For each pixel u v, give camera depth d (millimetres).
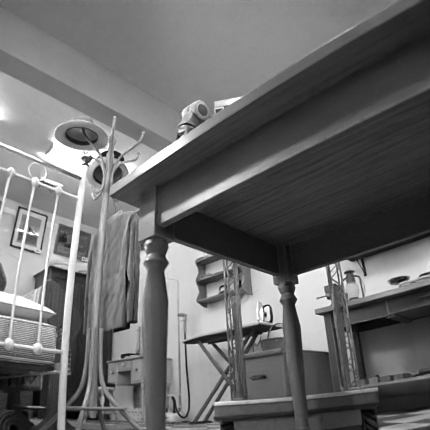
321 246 1377
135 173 1015
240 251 1286
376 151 954
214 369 4013
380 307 2563
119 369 4413
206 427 2874
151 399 815
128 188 1050
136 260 1950
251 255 1326
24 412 4521
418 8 581
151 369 843
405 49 646
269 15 3344
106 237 2195
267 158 800
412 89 615
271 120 828
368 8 3276
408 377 2415
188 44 3595
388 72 658
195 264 4731
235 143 885
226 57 3769
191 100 4290
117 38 3460
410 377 2445
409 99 619
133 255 1968
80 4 3083
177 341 4528
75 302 5180
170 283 4945
